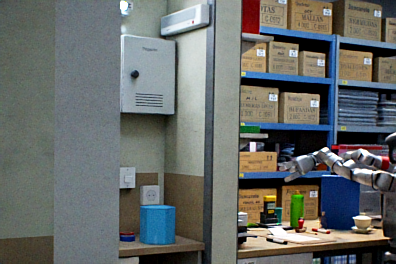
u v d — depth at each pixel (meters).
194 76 2.621
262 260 2.716
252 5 2.744
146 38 2.654
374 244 3.045
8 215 0.844
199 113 2.589
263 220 3.421
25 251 0.858
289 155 4.888
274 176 4.739
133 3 2.740
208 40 2.509
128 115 2.752
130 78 2.625
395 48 5.321
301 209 3.395
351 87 5.546
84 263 0.901
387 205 2.817
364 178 2.814
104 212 0.913
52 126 0.869
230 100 2.530
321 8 4.948
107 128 0.910
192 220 2.643
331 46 4.977
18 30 0.840
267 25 4.700
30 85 0.851
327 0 5.542
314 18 4.921
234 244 2.572
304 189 4.974
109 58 0.907
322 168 5.230
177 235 2.753
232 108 2.537
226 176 2.537
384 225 2.837
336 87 5.008
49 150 0.868
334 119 5.015
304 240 2.957
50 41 0.862
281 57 4.791
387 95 5.943
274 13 4.729
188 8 2.565
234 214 2.565
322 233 3.234
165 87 2.709
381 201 2.882
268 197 3.422
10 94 0.838
